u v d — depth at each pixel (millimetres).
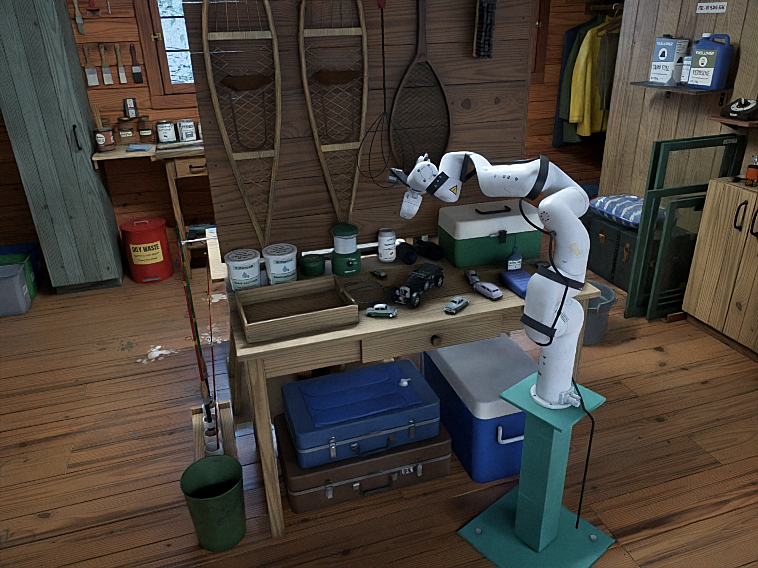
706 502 2062
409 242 4355
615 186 4145
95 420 2576
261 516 2056
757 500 2065
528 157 4840
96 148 3702
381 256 2196
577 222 1419
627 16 3789
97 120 3469
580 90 4323
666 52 3355
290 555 1904
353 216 2190
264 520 2039
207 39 1785
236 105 1908
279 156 2017
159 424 2539
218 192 2002
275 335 1701
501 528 1965
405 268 2150
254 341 1686
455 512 2050
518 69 2157
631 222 3495
